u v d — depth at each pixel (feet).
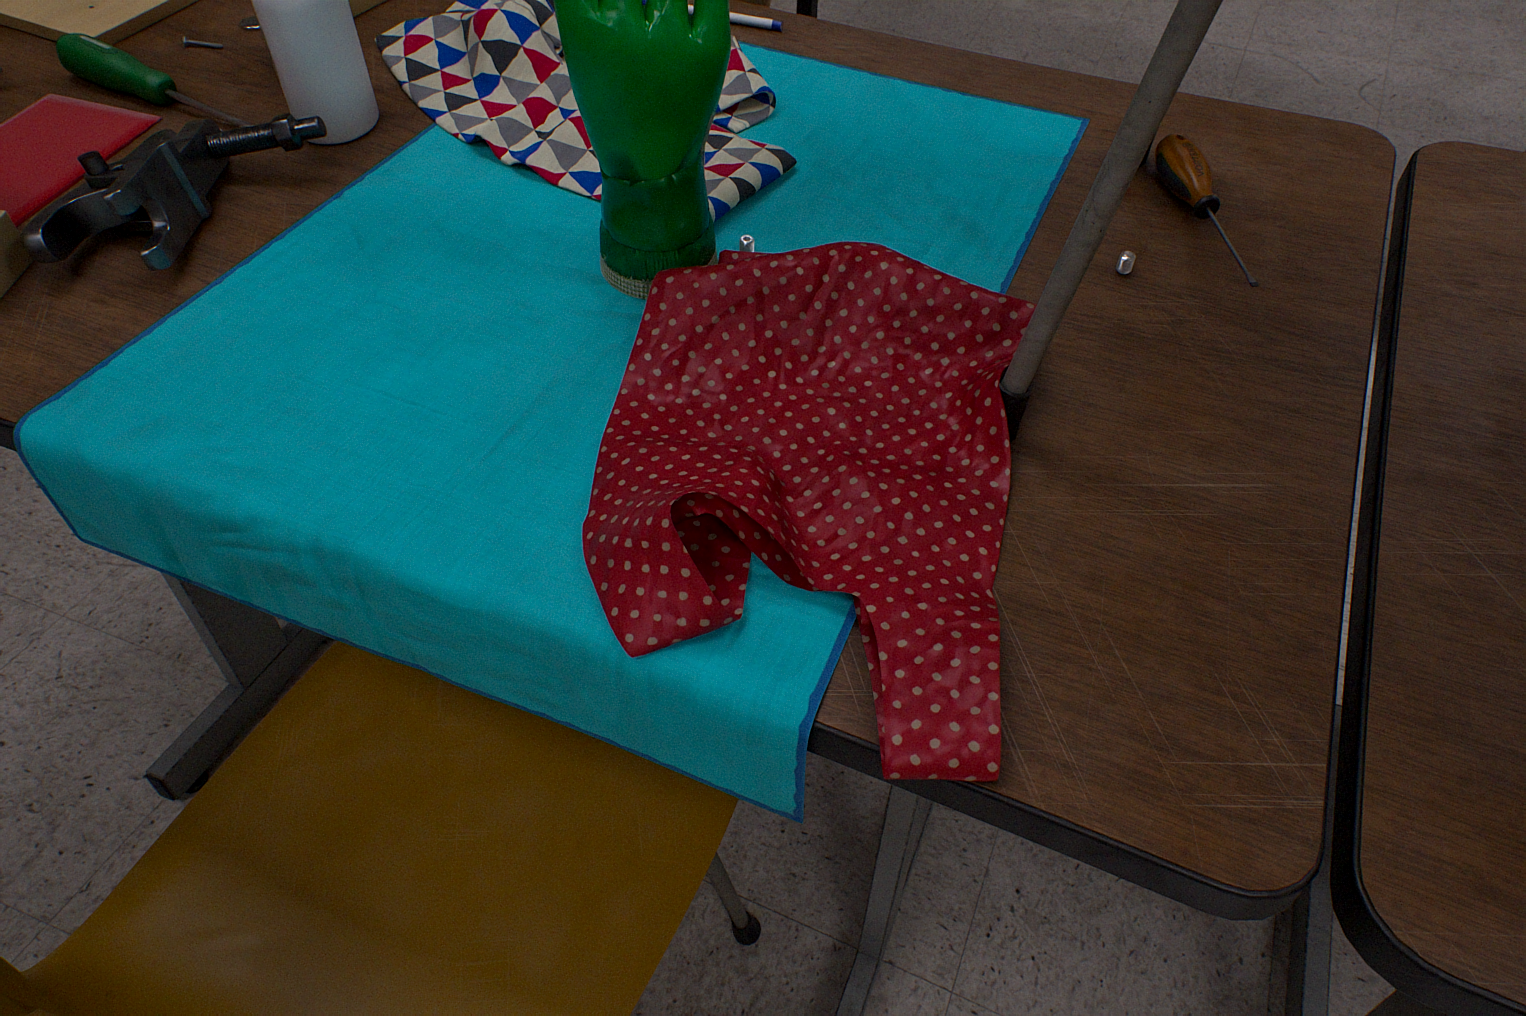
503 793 2.919
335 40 2.795
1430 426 2.321
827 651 1.891
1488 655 1.934
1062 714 1.824
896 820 3.051
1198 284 2.642
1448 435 2.304
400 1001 2.589
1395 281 2.685
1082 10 9.255
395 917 2.719
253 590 2.245
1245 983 3.956
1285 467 2.231
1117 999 3.899
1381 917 1.619
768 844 4.231
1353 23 9.109
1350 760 1.820
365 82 2.938
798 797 1.929
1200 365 2.441
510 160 2.896
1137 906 4.121
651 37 2.134
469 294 2.541
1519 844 1.703
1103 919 4.083
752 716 1.826
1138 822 1.700
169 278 2.541
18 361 2.336
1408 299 2.612
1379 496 2.190
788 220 2.787
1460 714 1.852
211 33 3.319
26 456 2.227
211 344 2.390
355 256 2.621
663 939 2.691
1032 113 3.173
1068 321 2.539
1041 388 2.379
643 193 2.397
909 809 2.981
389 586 2.019
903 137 3.072
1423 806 1.738
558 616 1.921
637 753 2.074
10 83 3.071
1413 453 2.266
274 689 4.568
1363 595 2.046
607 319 2.496
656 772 2.931
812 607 1.955
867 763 1.809
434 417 2.261
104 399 2.263
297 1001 2.586
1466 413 2.350
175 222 2.553
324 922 2.710
